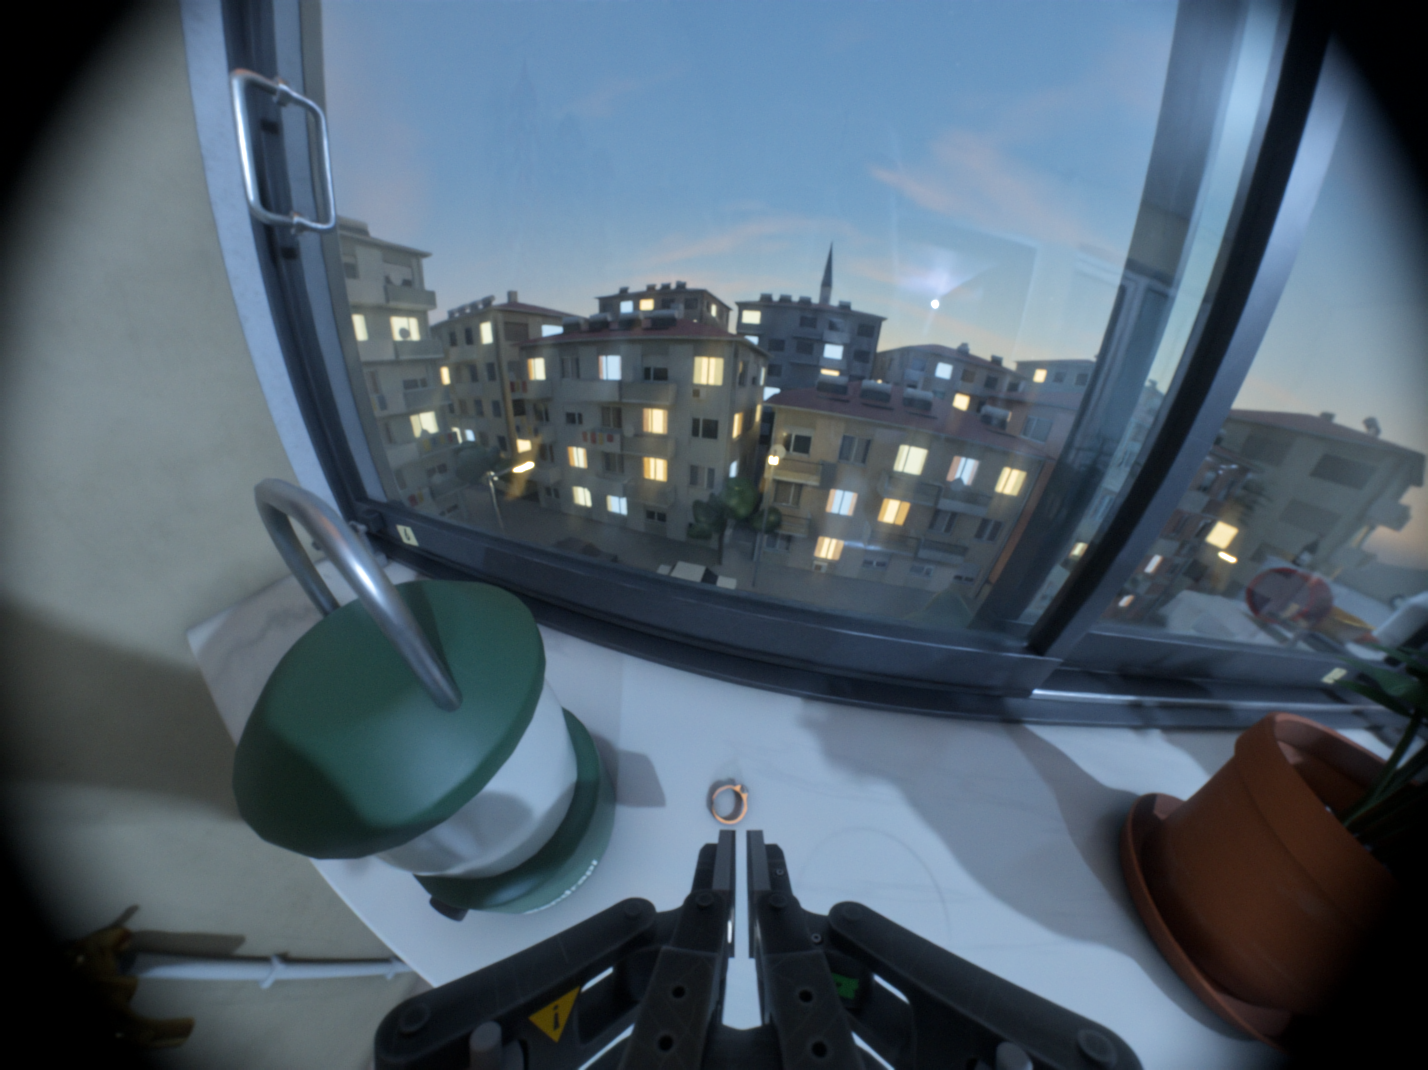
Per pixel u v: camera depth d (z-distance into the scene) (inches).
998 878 3.68
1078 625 5.37
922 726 7.00
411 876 3.22
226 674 4.80
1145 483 3.97
